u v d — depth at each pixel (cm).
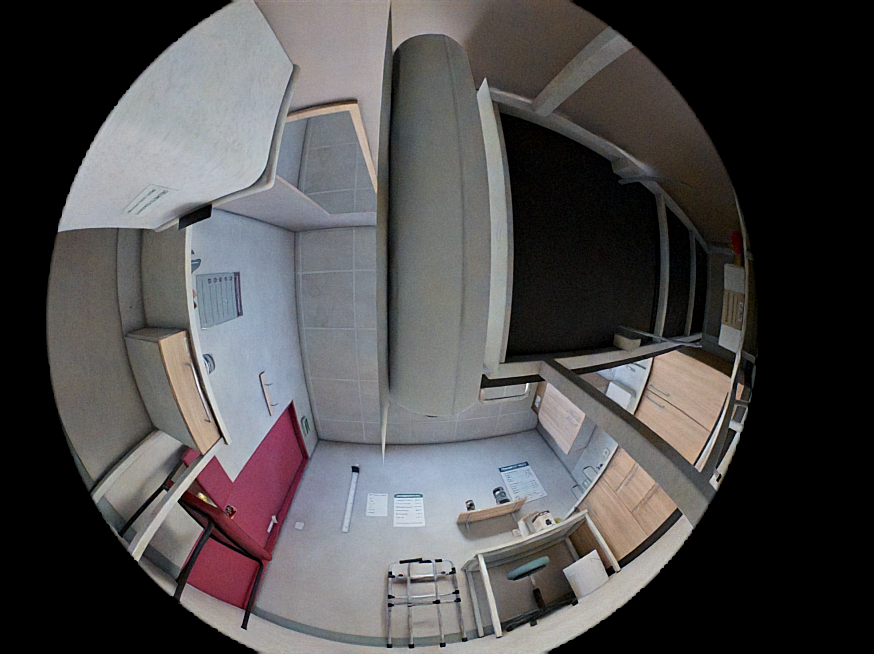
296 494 167.8
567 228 34.5
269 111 16.6
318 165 69.6
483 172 18.3
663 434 50.0
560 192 32.8
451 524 144.3
